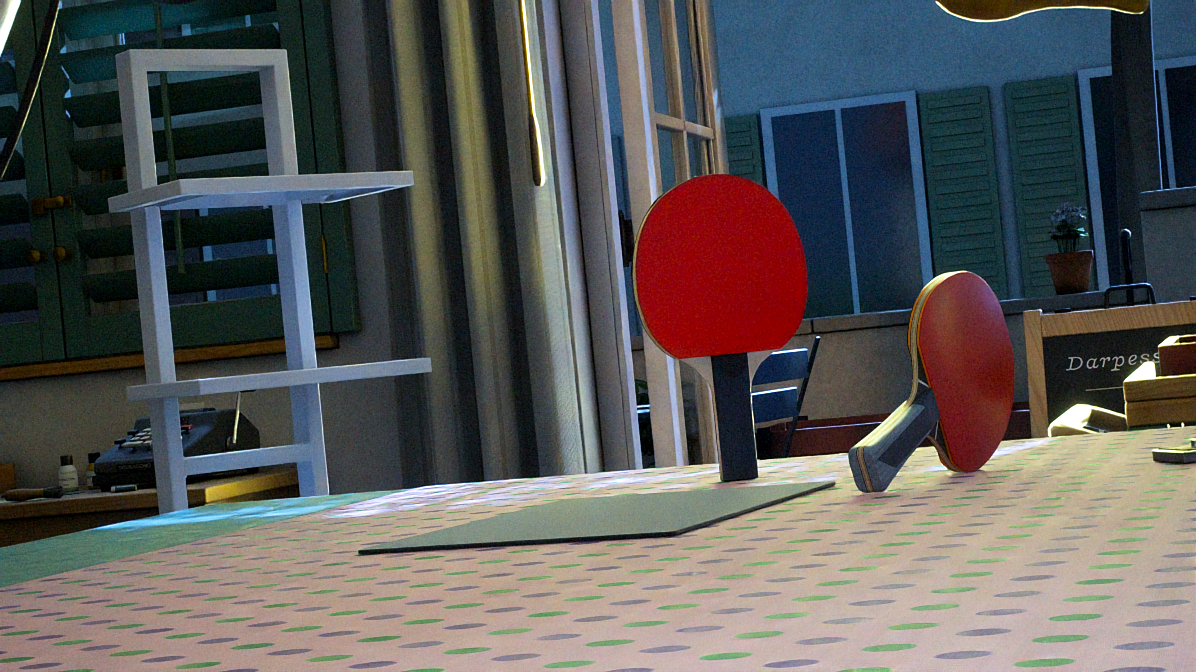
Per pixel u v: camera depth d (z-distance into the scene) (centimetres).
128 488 388.6
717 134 490.2
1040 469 169.0
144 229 263.4
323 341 421.2
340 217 419.0
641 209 429.5
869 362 723.2
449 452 398.9
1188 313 574.7
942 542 122.5
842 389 725.8
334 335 422.8
